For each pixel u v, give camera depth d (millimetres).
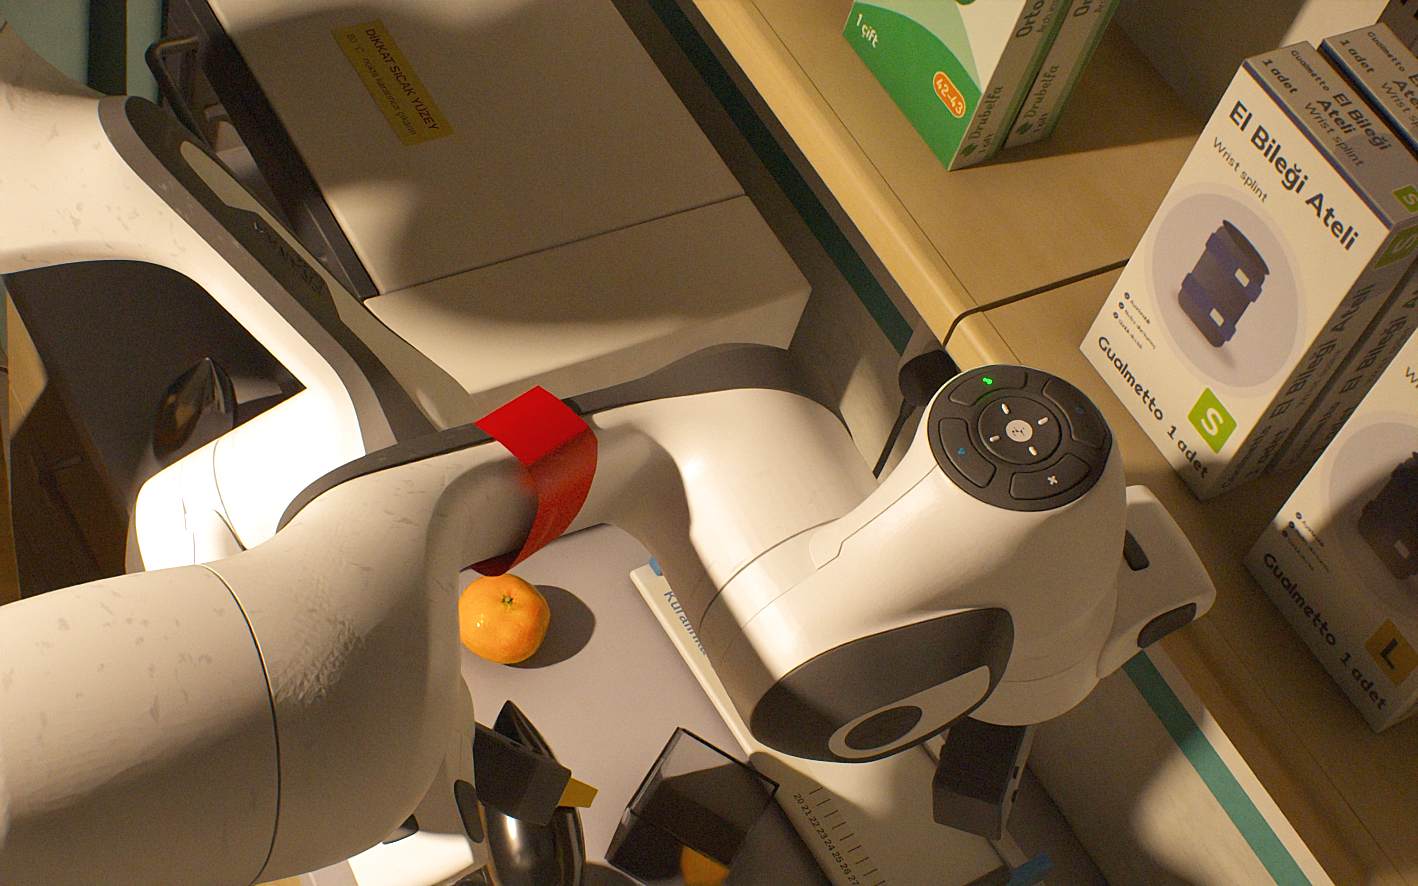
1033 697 954
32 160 955
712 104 1773
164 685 702
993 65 1155
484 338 1484
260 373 1706
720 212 1602
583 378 1515
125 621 712
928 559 848
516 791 1146
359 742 732
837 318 1708
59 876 695
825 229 1686
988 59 1157
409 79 1607
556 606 1645
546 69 1646
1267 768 1049
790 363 925
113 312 1707
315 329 1009
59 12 1978
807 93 1226
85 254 982
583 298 1524
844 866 1559
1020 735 1004
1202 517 1112
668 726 1607
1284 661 1071
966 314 1161
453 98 1606
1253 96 1003
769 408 905
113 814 692
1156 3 1314
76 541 1723
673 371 911
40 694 687
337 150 1551
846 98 1231
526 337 1493
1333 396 1090
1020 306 1169
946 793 1000
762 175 1740
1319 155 981
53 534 1937
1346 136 985
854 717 859
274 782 717
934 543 846
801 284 1579
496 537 873
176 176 976
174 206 978
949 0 1170
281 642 726
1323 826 1027
